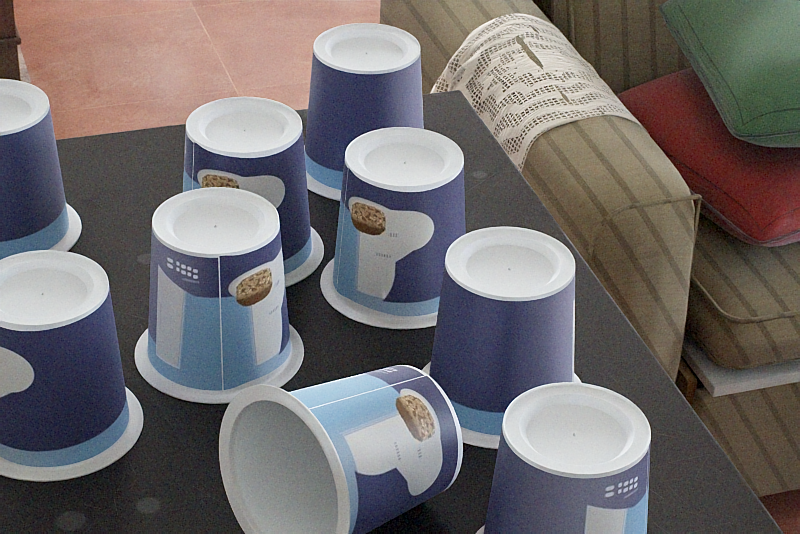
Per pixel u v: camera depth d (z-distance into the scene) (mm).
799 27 2353
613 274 2205
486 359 950
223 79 3701
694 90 2496
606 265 2200
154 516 914
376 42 1180
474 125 1266
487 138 1251
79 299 925
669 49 2700
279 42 3850
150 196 1173
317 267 1109
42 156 1083
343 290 1073
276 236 979
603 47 2671
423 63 2651
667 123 2464
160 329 994
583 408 862
